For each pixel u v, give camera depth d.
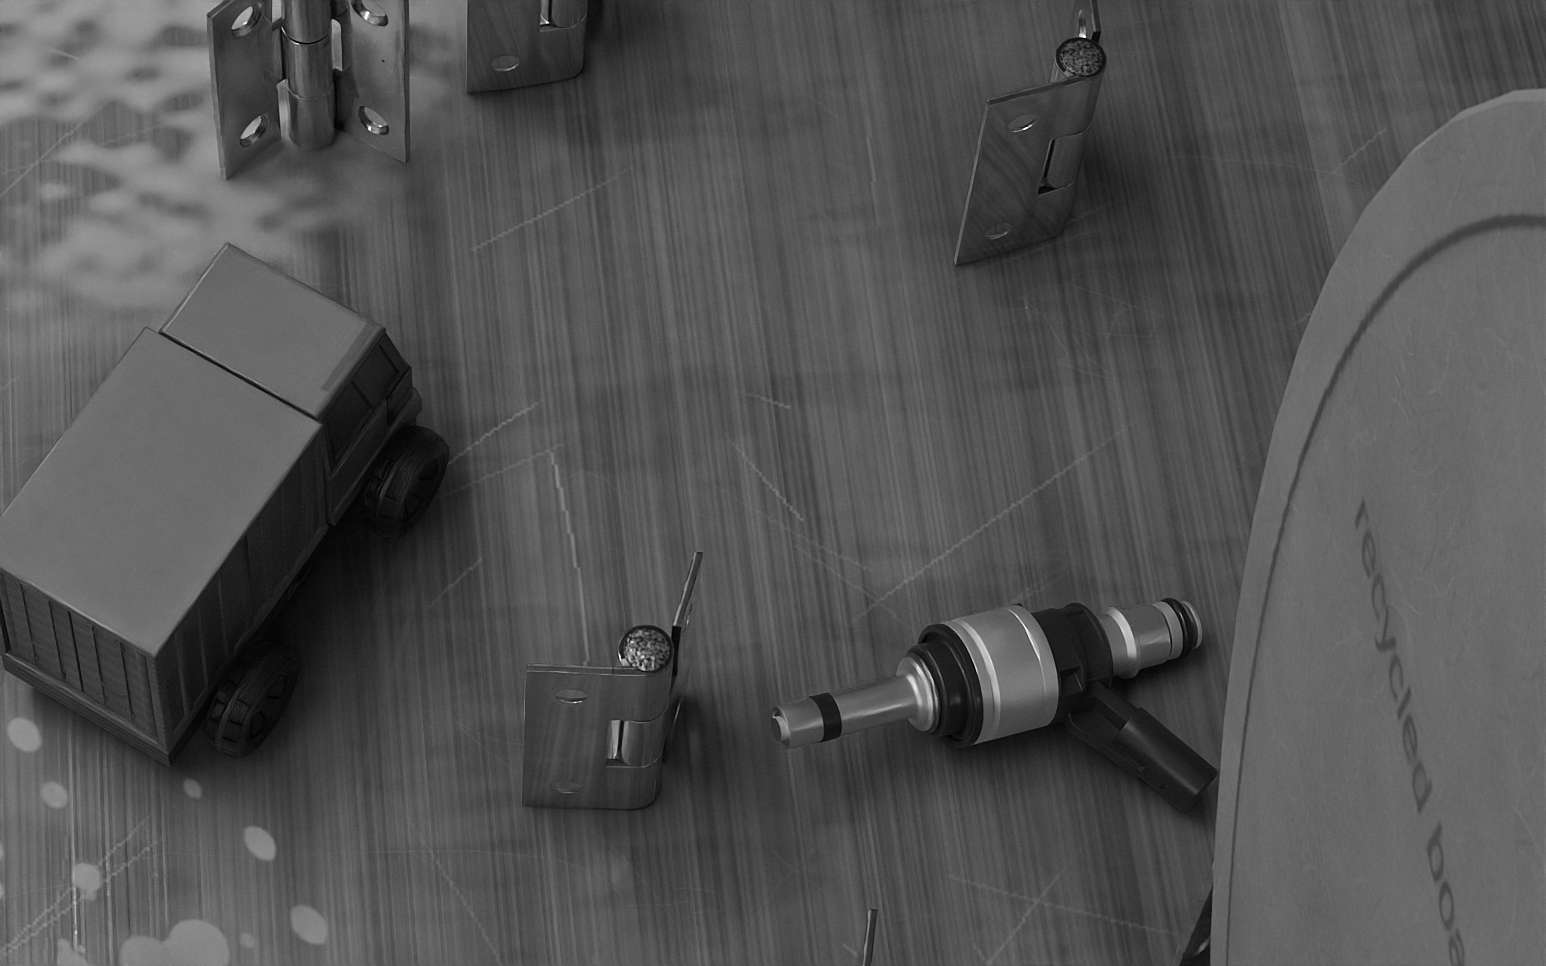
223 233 0.711
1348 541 0.263
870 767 0.656
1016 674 0.643
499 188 0.715
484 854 0.649
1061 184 0.692
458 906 0.644
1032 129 0.673
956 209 0.712
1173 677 0.664
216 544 0.623
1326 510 0.268
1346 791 0.268
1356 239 0.256
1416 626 0.248
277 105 0.710
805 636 0.669
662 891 0.645
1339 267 0.261
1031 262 0.706
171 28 0.734
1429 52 0.728
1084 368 0.694
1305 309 0.700
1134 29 0.731
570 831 0.651
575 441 0.688
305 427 0.633
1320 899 0.276
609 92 0.725
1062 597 0.672
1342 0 0.734
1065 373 0.694
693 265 0.706
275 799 0.654
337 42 0.732
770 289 0.703
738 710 0.662
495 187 0.715
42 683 0.654
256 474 0.629
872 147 0.719
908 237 0.709
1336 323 0.262
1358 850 0.265
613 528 0.679
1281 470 0.280
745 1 0.735
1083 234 0.709
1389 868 0.258
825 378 0.694
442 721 0.661
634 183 0.715
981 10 0.734
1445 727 0.243
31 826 0.652
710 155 0.718
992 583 0.673
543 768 0.640
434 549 0.678
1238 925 0.302
